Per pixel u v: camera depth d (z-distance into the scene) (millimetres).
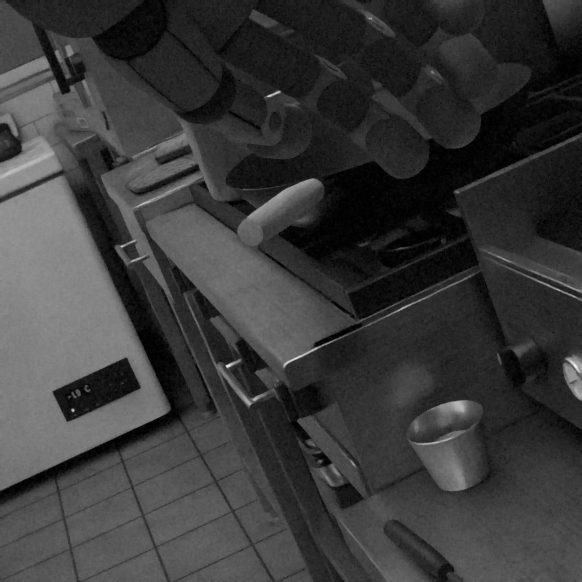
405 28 397
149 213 1952
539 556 943
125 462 3298
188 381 3341
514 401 1175
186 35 355
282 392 1232
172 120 2430
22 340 3243
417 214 1278
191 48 358
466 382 1157
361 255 1681
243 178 1374
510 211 1094
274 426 2035
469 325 1145
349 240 1332
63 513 3124
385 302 1140
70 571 2784
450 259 1148
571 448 1084
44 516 3151
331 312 1187
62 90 2532
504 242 1099
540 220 1104
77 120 3316
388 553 1038
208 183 1720
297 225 1274
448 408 1129
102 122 2629
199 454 3159
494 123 1183
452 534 1027
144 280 3249
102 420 3349
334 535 2077
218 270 1496
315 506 2086
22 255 3195
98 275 3260
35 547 2984
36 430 3305
